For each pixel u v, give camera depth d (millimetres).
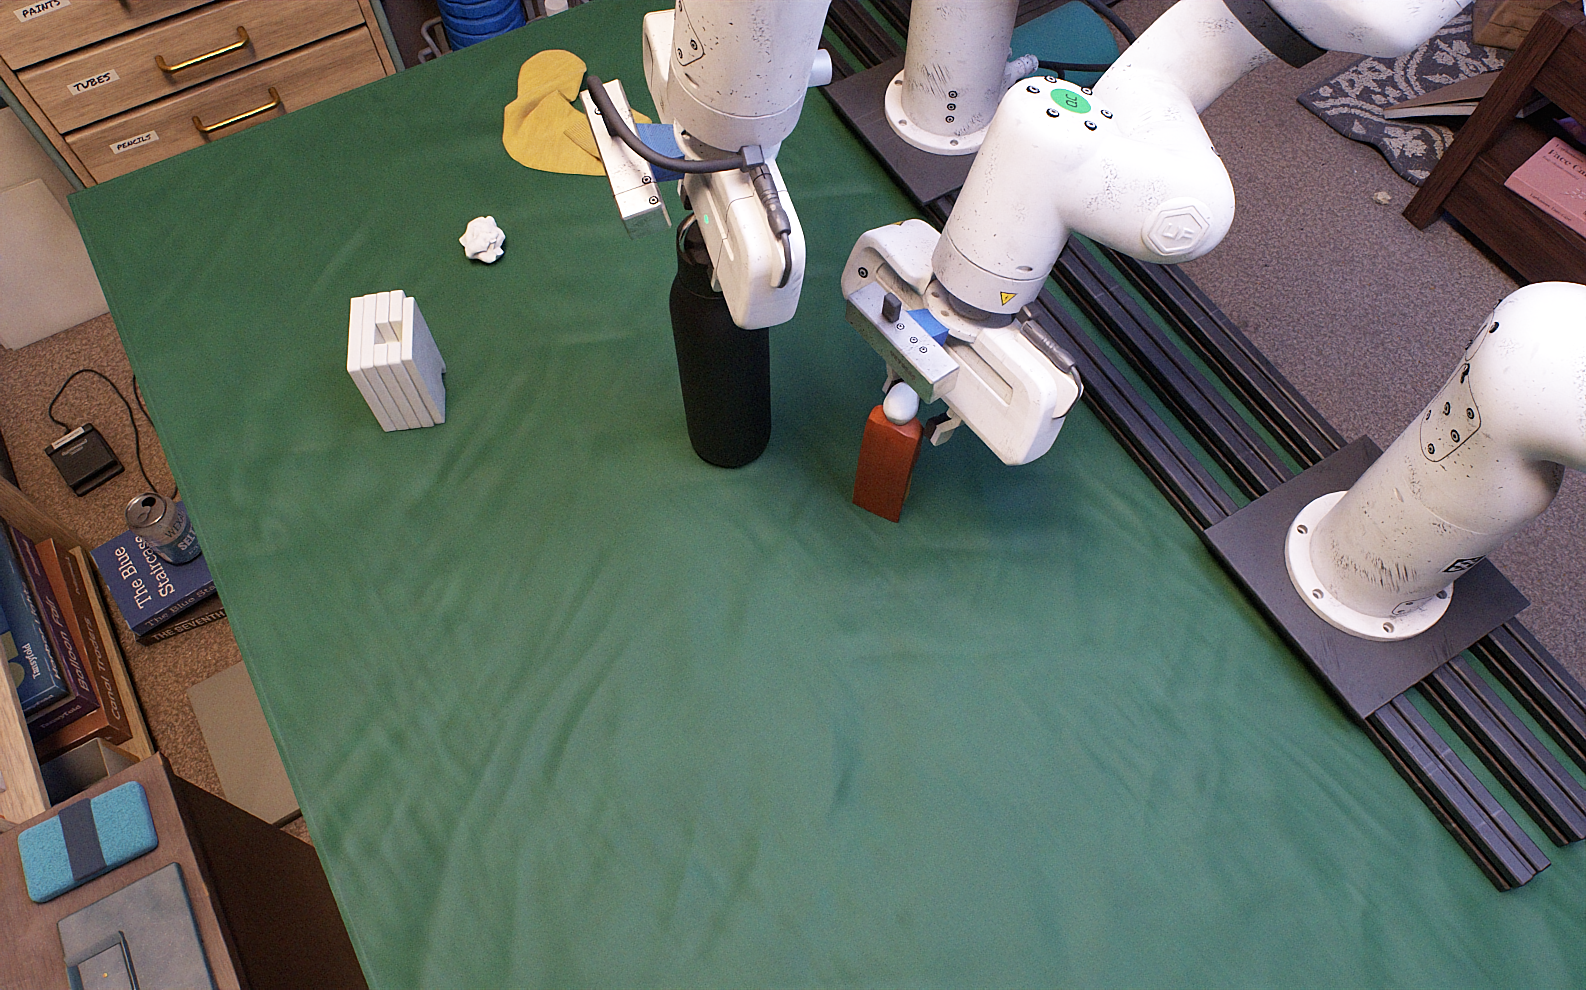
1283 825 819
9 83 1407
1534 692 846
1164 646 884
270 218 1084
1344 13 591
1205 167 649
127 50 1443
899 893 793
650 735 846
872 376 1004
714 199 652
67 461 1799
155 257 1060
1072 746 845
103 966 985
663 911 786
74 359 1933
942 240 729
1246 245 2084
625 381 998
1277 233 2099
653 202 615
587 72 1185
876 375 1004
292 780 827
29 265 1872
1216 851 810
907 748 843
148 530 1558
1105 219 667
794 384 999
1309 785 833
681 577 908
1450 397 681
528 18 2165
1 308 1889
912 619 893
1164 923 786
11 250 1845
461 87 1172
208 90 1542
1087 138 640
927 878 798
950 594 903
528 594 899
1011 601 901
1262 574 875
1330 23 611
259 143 1131
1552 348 608
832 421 981
